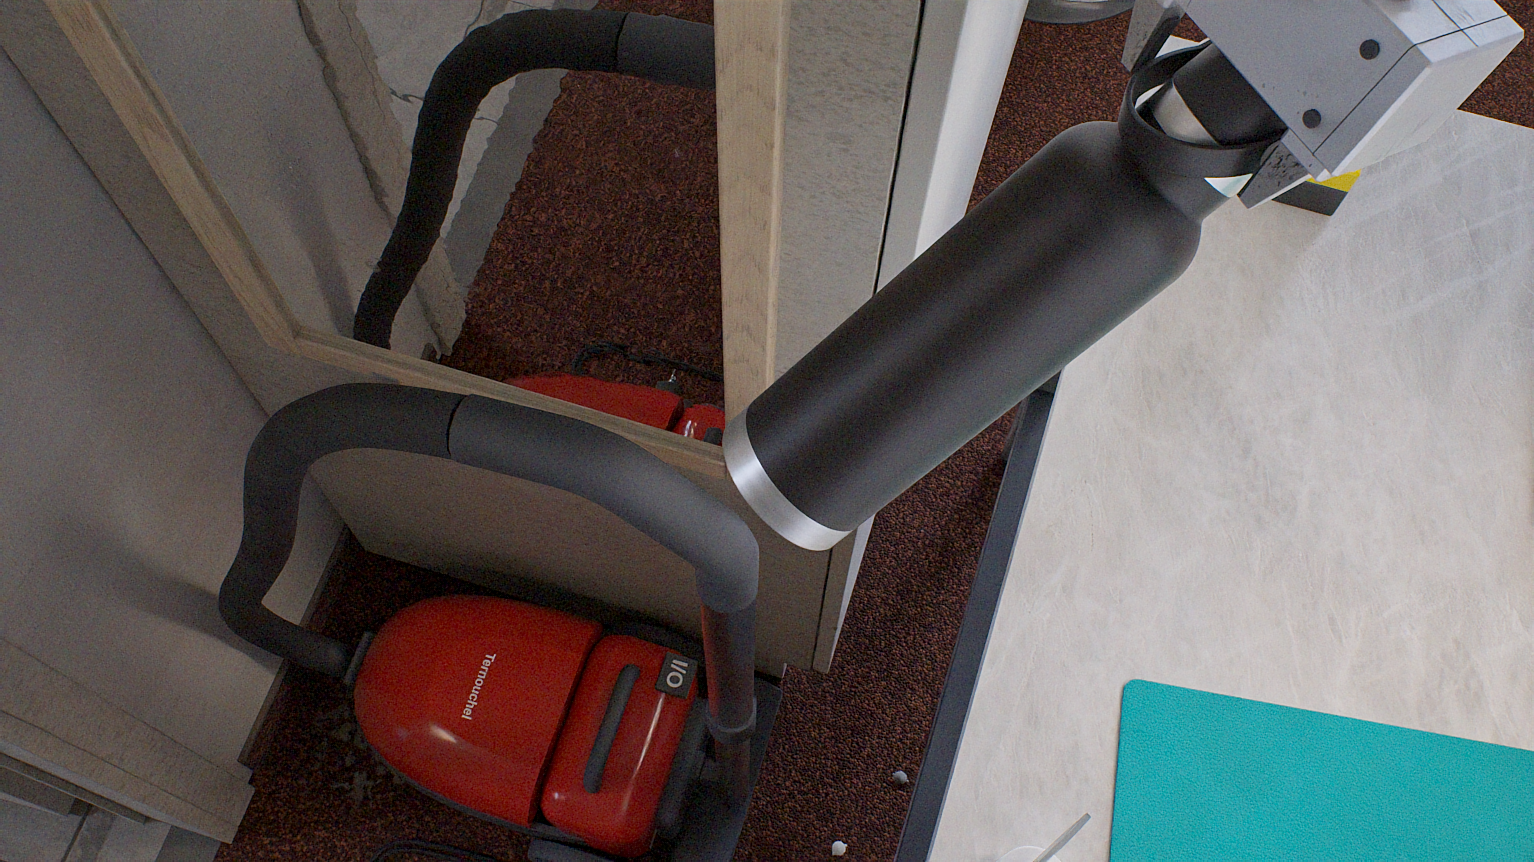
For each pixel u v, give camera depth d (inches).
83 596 47.60
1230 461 39.08
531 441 31.15
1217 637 37.14
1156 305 40.96
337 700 66.90
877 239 31.50
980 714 36.30
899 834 64.68
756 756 64.54
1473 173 42.77
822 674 67.53
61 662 47.45
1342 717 36.20
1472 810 35.33
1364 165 19.42
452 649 59.86
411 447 32.29
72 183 40.95
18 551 43.40
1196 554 38.02
